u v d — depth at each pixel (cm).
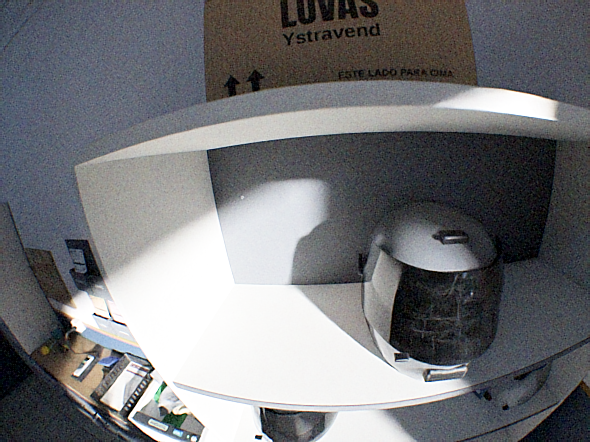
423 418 42.6
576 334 23.4
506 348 28.1
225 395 27.3
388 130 42.1
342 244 54.7
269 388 29.2
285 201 52.4
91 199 19.8
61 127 50.3
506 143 44.0
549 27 32.2
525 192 47.0
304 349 37.5
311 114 16.5
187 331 36.3
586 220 33.5
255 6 17.6
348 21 17.1
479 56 39.1
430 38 16.3
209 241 49.7
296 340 39.8
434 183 48.7
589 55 31.7
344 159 48.7
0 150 55.5
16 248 70.3
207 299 45.6
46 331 80.0
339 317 45.5
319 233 54.2
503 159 45.3
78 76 44.5
